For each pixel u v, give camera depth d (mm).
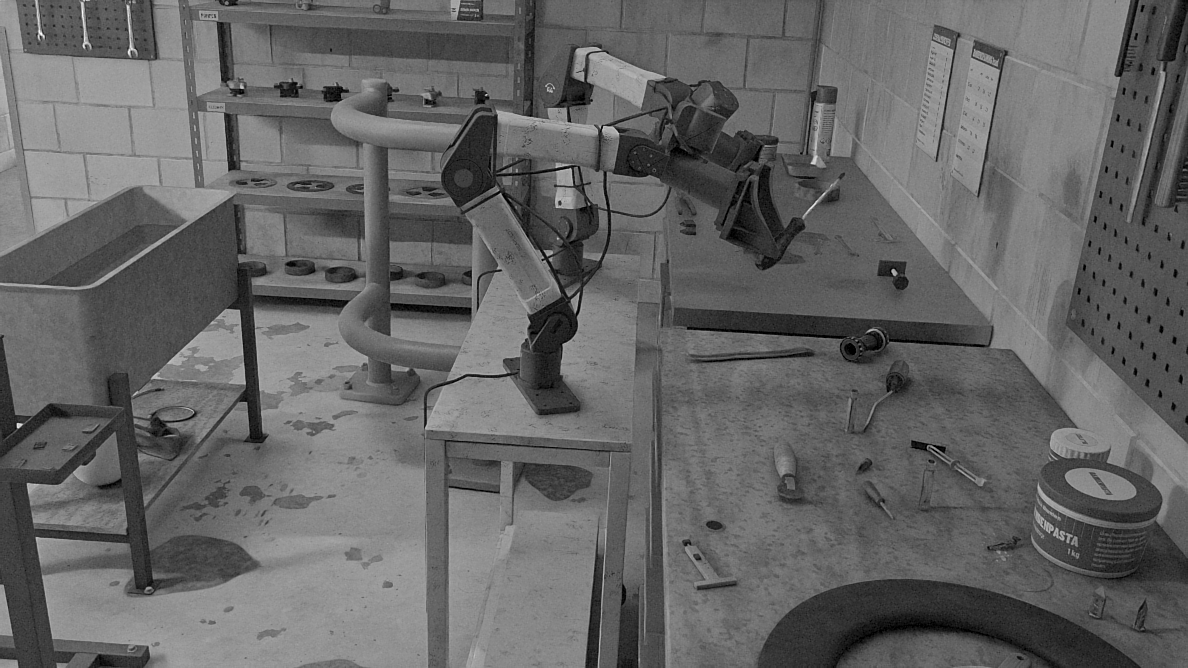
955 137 2452
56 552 2792
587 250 4728
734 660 1117
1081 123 1751
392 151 4615
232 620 2561
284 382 3839
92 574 2709
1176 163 1314
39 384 2434
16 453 1958
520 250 1572
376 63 4483
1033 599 1244
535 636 2037
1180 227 1372
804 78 4412
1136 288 1480
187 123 4618
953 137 2459
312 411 3631
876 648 1146
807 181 3078
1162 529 1405
